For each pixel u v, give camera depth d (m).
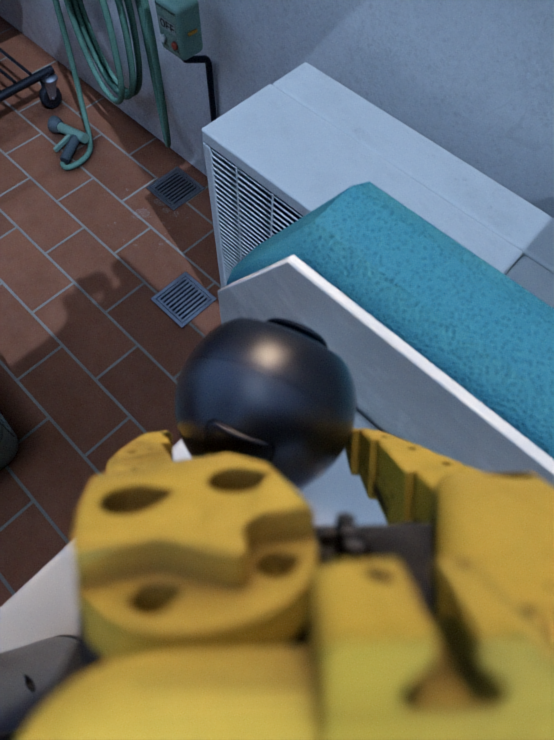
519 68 0.654
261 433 0.089
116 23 1.284
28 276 1.317
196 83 1.208
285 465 0.092
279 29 0.904
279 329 0.097
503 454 0.151
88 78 1.631
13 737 0.092
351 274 0.158
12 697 0.111
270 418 0.089
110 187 1.464
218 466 0.051
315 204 0.680
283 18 0.881
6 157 1.503
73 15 1.246
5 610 0.192
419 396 0.166
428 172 0.714
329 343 0.195
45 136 1.548
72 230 1.389
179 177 1.487
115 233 1.390
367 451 0.106
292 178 0.700
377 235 0.160
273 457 0.094
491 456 0.159
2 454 1.032
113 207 1.431
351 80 0.865
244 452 0.090
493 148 0.759
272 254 0.198
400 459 0.091
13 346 1.225
